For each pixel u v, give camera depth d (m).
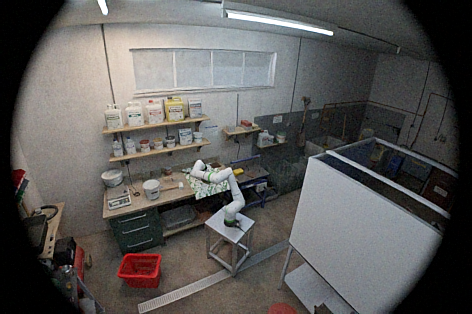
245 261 2.616
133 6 1.314
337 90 4.248
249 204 3.370
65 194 2.426
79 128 2.230
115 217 2.170
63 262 1.878
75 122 2.182
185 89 2.771
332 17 1.483
